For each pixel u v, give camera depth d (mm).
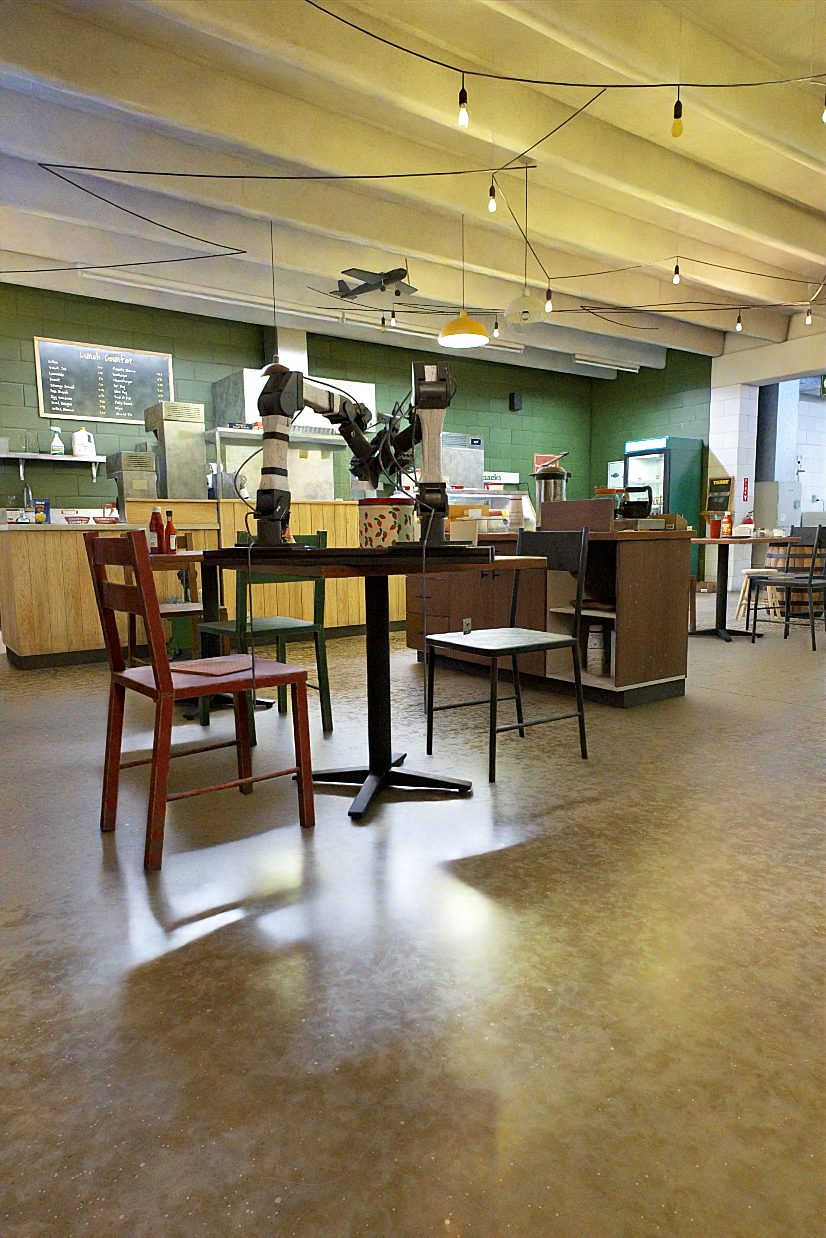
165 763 1871
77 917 1662
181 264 6478
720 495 9722
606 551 3985
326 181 5358
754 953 1486
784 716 3330
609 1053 1209
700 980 1399
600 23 3453
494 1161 1008
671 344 9060
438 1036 1253
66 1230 924
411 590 4709
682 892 1734
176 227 5638
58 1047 1245
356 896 1733
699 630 5807
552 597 3782
